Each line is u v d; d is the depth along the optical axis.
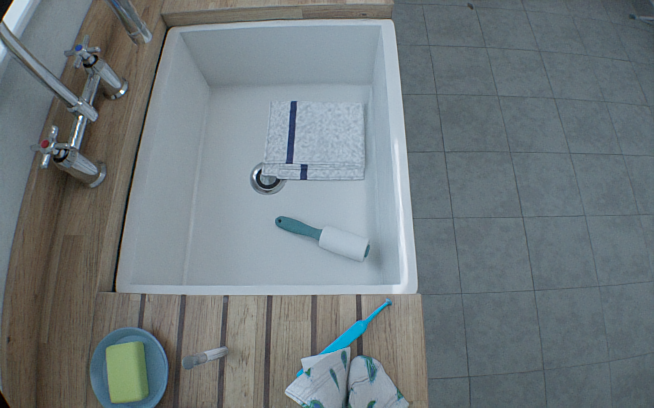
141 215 0.562
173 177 0.680
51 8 0.477
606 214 1.455
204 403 0.430
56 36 0.503
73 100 0.468
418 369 0.444
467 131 1.590
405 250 0.537
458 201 1.479
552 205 1.471
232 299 0.474
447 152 1.555
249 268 0.723
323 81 0.861
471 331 1.306
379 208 0.748
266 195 0.776
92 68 0.511
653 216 1.450
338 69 0.819
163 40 0.743
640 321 1.298
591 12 1.877
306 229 0.719
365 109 0.848
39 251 0.467
